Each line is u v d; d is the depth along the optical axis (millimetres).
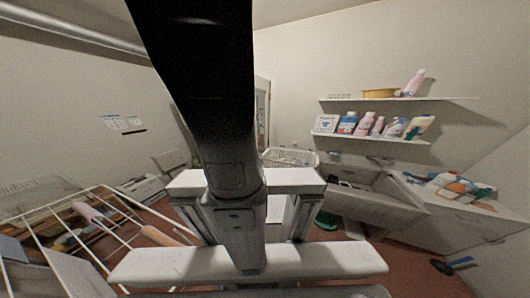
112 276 198
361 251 229
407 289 879
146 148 1616
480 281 845
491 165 912
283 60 1100
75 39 1002
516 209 772
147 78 1476
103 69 1163
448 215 850
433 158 1080
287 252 228
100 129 1222
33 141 932
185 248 236
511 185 809
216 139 52
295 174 186
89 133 1165
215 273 201
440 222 899
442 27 721
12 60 813
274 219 483
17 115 862
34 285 712
